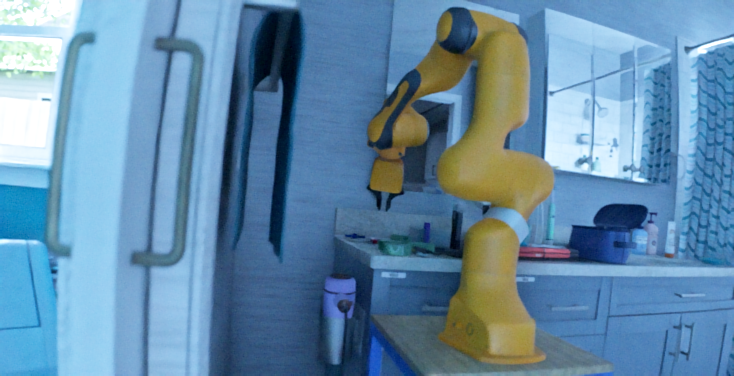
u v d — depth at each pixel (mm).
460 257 1193
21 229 1381
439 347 815
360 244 1359
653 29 2012
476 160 825
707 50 1932
